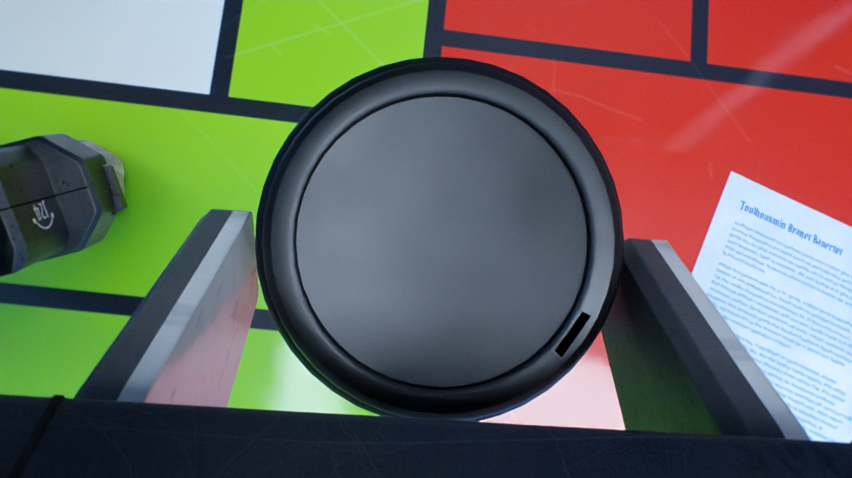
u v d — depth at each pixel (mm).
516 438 58
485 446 57
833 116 465
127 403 58
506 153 107
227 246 105
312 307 107
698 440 60
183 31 439
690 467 57
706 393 84
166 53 436
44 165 294
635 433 60
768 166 456
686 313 98
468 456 56
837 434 429
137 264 413
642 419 103
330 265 107
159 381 77
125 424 56
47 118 423
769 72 467
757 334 435
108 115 426
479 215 107
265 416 58
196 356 91
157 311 88
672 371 94
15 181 270
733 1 474
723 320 97
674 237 442
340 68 443
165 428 56
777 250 446
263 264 114
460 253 107
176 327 85
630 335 111
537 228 106
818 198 455
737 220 447
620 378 115
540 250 106
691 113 457
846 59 473
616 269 104
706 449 59
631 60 460
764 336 435
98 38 434
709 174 451
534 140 107
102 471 52
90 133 423
